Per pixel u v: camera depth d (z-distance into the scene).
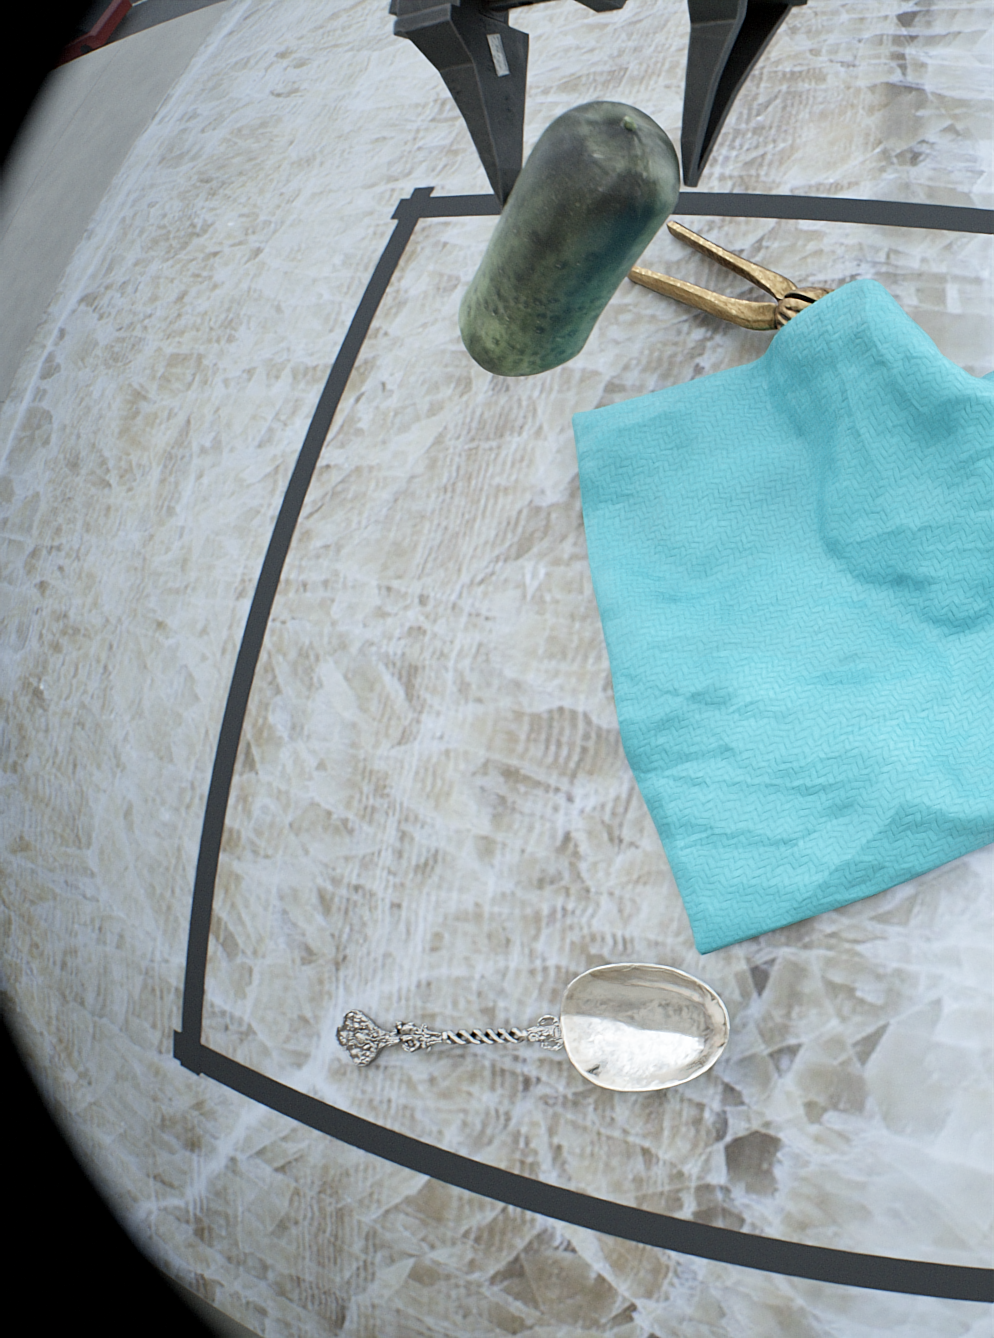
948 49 0.493
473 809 0.366
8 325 1.459
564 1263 0.308
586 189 0.270
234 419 0.424
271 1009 0.333
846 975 0.350
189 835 0.356
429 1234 0.307
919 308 0.438
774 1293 0.309
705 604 0.382
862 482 0.378
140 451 0.420
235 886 0.350
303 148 0.487
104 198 0.491
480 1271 0.303
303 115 0.497
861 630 0.382
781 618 0.381
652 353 0.431
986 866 0.363
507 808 0.367
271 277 0.453
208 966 0.337
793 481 0.403
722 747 0.353
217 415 0.425
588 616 0.392
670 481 0.397
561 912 0.354
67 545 0.402
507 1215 0.313
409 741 0.374
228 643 0.386
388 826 0.362
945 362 0.355
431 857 0.359
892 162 0.466
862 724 0.355
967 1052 0.342
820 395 0.389
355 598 0.394
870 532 0.382
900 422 0.369
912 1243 0.317
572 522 0.405
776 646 0.373
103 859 0.348
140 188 0.490
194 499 0.410
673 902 0.357
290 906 0.349
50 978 0.324
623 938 0.352
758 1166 0.326
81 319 0.454
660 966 0.332
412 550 0.401
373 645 0.387
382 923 0.349
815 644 0.377
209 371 0.434
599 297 0.328
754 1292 0.309
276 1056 0.327
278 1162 0.310
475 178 0.469
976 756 0.360
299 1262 0.294
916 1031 0.344
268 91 0.510
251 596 0.393
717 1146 0.328
